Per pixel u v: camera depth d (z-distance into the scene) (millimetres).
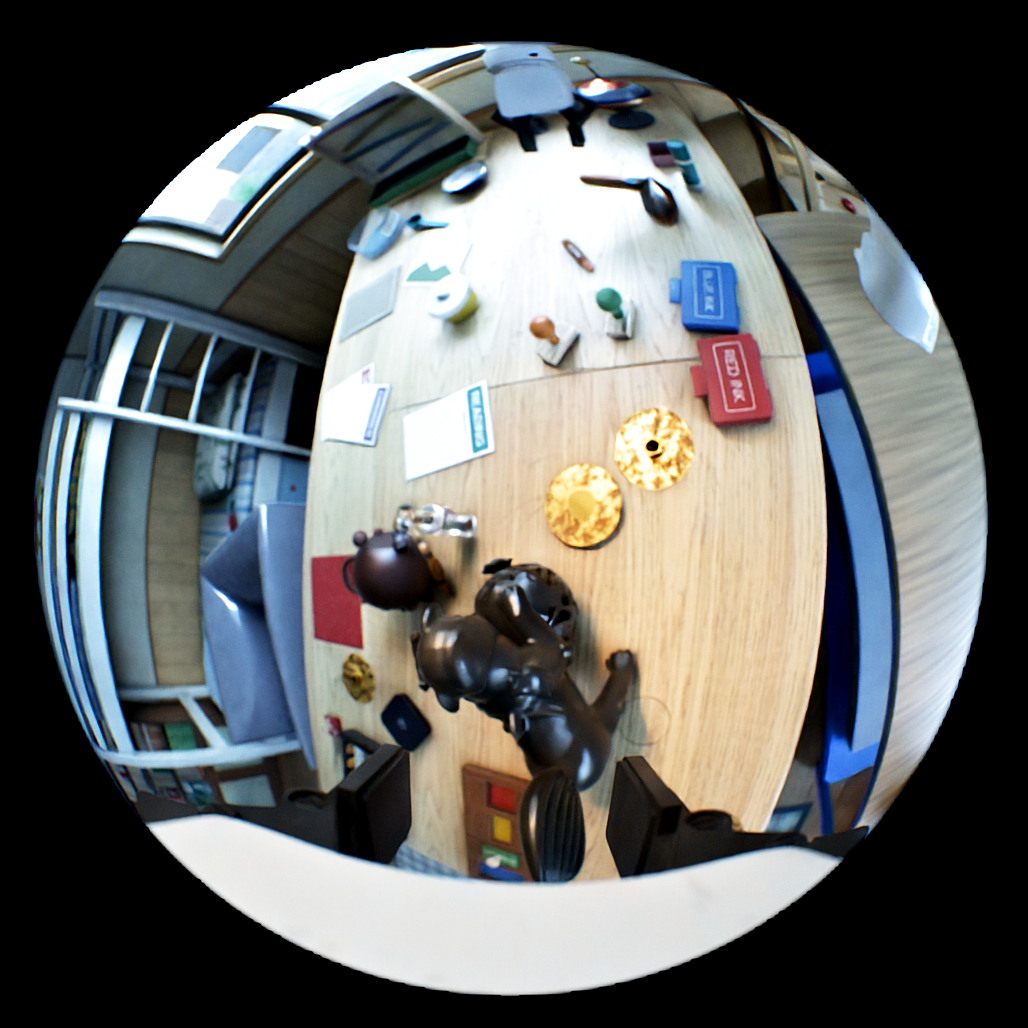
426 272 652
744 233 372
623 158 466
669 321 429
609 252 474
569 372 493
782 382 357
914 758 189
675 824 65
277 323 1579
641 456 437
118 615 1515
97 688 784
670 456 420
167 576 1912
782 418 358
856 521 654
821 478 332
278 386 1749
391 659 603
